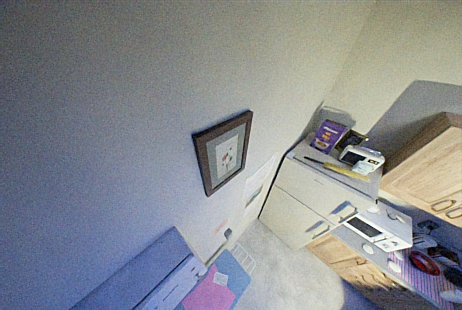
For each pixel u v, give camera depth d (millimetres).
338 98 1314
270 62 452
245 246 2100
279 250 2068
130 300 391
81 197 257
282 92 625
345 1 607
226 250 1339
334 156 1274
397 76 1008
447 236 1249
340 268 1680
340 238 1390
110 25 178
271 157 1049
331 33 674
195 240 804
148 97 251
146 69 228
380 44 991
